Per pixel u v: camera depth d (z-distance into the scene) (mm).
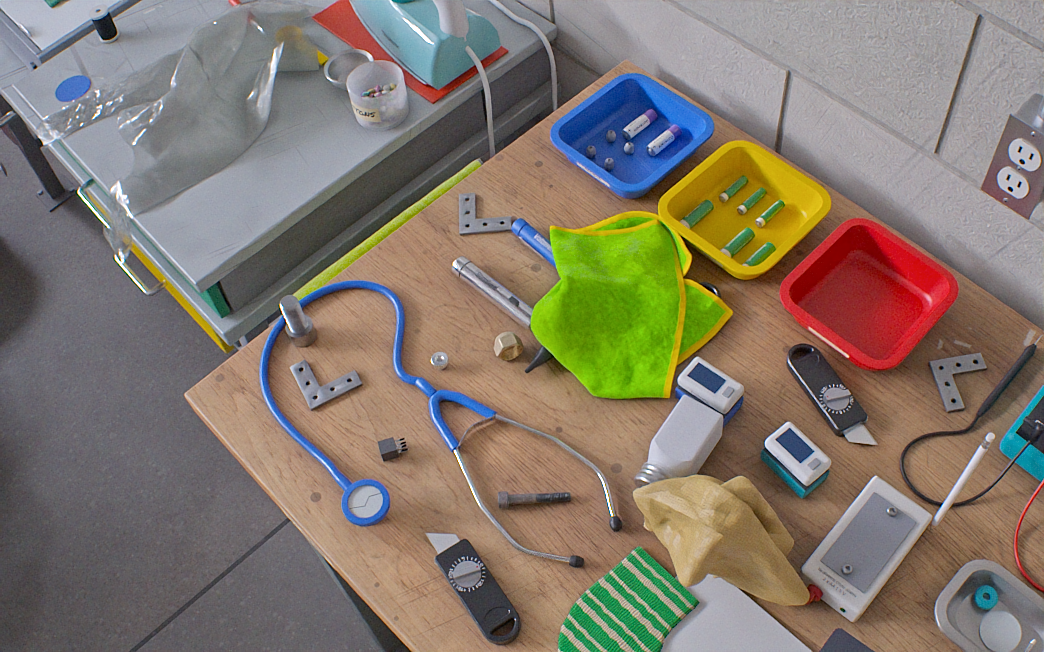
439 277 1154
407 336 1113
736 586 908
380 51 1428
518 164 1240
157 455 2086
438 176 1452
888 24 1003
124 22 1528
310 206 1295
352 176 1319
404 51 1372
